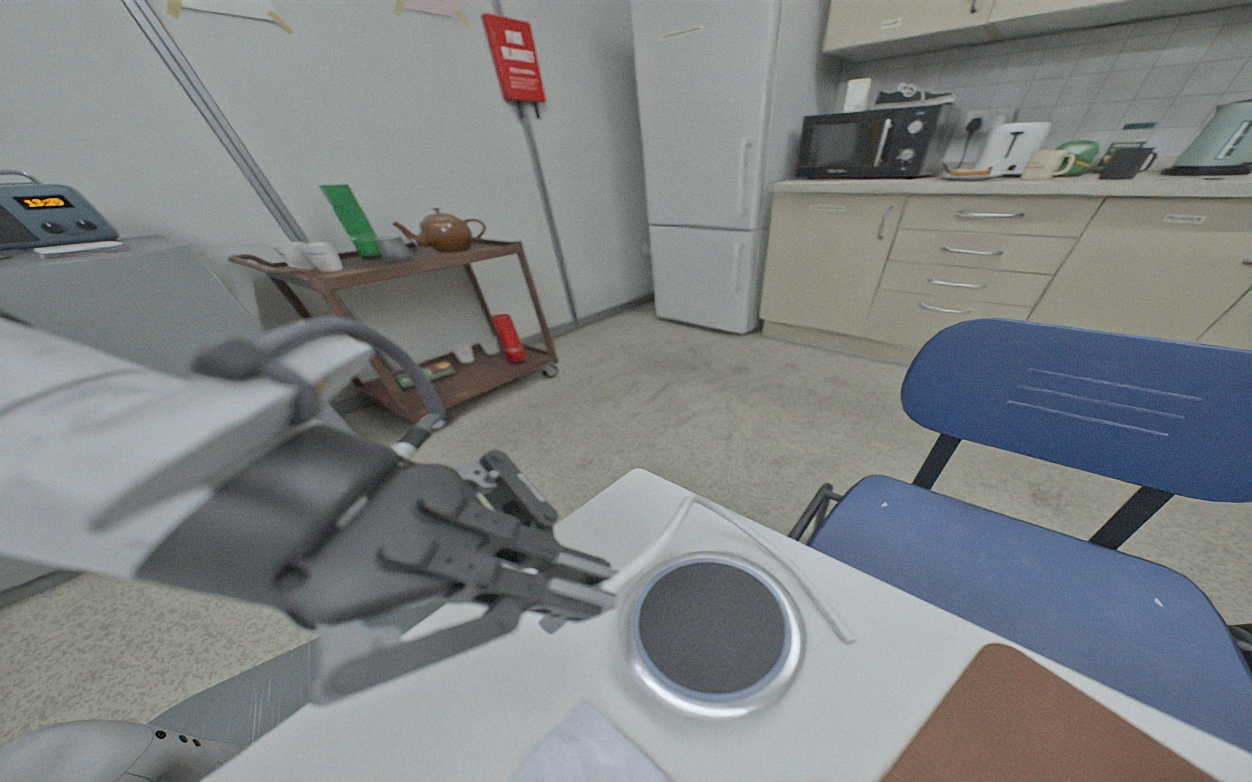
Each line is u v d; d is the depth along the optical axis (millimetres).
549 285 2119
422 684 215
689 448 1360
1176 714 381
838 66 1719
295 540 127
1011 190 1221
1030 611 472
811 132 1571
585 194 2049
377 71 1286
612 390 1723
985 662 213
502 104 1593
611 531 300
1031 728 189
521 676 217
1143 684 404
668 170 1818
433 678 217
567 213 2018
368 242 1310
